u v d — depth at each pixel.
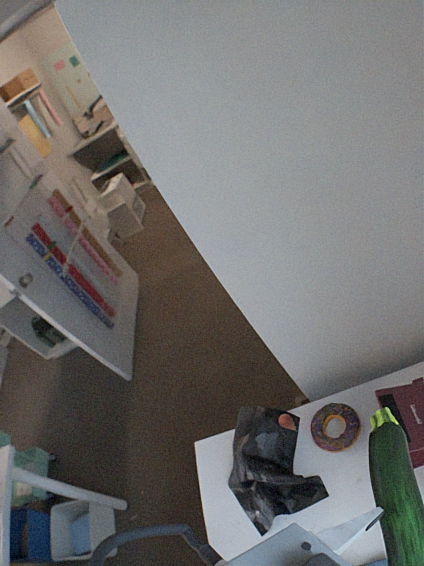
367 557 0.562
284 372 1.802
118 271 2.023
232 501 0.650
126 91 0.235
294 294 0.546
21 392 2.076
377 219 0.478
